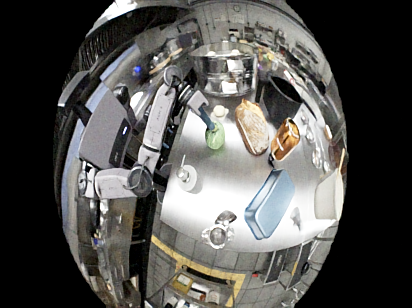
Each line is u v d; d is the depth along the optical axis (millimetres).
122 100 315
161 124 251
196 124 486
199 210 331
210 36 2354
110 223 482
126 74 1010
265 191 243
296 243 127
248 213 250
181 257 877
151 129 241
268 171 301
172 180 408
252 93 471
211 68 382
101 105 177
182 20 1749
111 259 322
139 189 242
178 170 239
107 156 237
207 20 1703
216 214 310
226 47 524
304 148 247
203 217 318
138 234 1102
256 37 1597
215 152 398
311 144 223
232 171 349
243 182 322
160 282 719
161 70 1242
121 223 649
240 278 578
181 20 1730
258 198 256
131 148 839
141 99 963
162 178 952
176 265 836
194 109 220
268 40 1368
